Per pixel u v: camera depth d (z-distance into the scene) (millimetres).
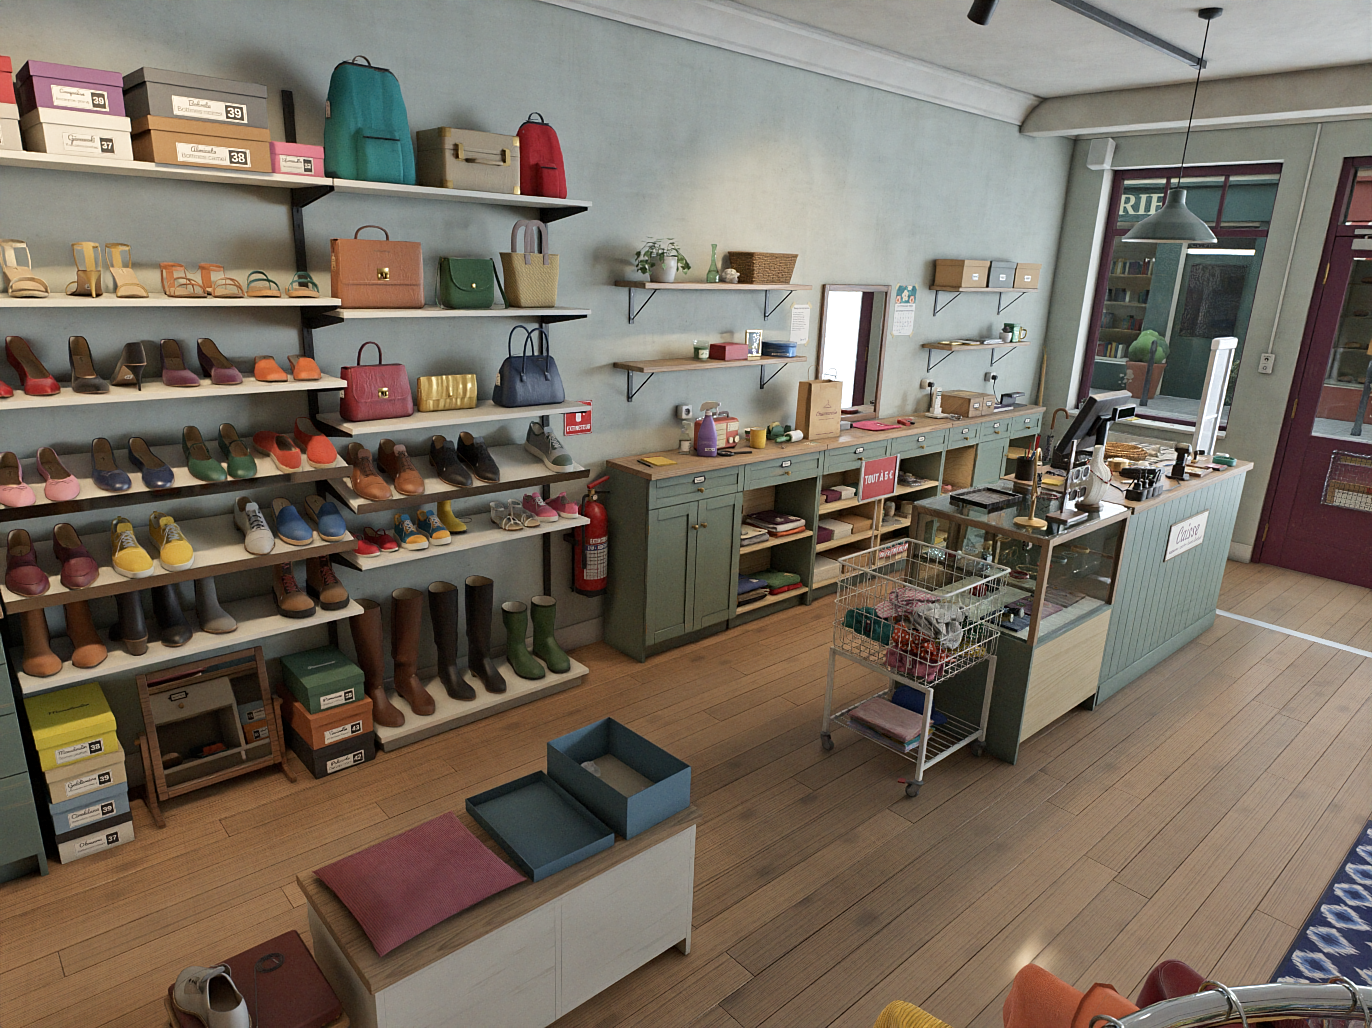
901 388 5565
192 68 2666
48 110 2199
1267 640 4637
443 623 3513
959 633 3093
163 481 2596
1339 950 2491
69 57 2467
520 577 3929
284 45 2816
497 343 3577
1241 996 668
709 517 4148
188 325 2820
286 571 3039
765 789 3155
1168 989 919
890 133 4911
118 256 2587
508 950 1940
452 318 3420
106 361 2695
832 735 3534
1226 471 4307
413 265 3019
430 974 1807
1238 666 4311
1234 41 4108
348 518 3329
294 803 2973
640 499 3897
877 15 3911
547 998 2061
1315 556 5637
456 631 3564
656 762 2357
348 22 2925
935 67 4813
